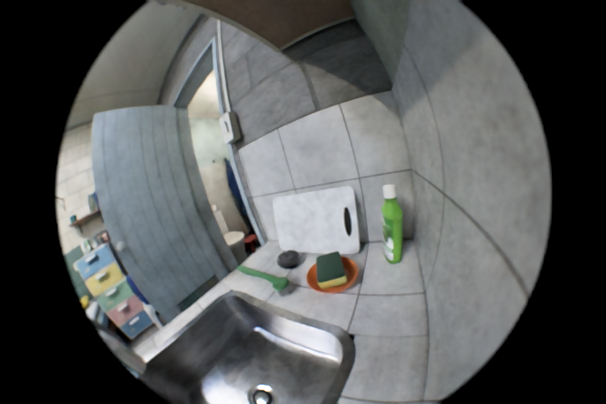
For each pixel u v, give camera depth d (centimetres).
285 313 23.3
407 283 21.0
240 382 12.6
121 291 41.2
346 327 17.4
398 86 18.6
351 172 36.0
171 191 79.2
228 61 41.6
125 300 40.8
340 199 38.0
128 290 49.5
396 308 17.1
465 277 6.2
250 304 27.9
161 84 86.3
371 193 35.3
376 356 10.3
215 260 103.0
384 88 25.8
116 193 39.1
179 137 88.0
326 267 28.9
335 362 18.1
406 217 32.4
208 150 193.7
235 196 220.6
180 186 86.5
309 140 38.3
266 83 38.6
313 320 20.5
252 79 40.4
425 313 13.0
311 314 22.1
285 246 48.5
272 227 56.3
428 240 19.2
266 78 38.1
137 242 49.1
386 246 28.9
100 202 27.0
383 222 29.0
